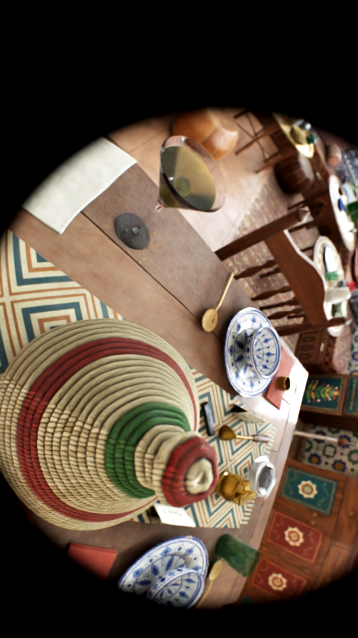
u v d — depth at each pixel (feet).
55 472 0.556
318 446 7.582
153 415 0.600
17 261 0.829
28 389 0.592
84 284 1.054
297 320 7.973
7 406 0.576
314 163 7.432
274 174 7.142
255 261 6.163
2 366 0.803
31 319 0.886
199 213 4.724
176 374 0.881
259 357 2.001
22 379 0.596
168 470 0.451
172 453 0.477
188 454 0.470
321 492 5.524
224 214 5.301
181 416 0.674
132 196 1.216
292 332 2.680
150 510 1.281
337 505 5.102
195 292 1.564
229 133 3.988
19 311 0.850
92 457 0.541
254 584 5.090
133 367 0.721
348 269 8.325
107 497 0.583
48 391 0.594
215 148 4.134
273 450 2.295
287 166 6.697
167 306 1.402
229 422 1.798
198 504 1.553
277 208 7.164
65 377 0.623
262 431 2.133
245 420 1.920
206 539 1.610
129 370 0.707
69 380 0.620
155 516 1.303
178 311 1.461
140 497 0.586
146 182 1.276
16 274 0.831
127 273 1.215
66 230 0.978
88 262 1.063
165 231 1.386
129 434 0.550
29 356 0.628
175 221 1.440
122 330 0.823
